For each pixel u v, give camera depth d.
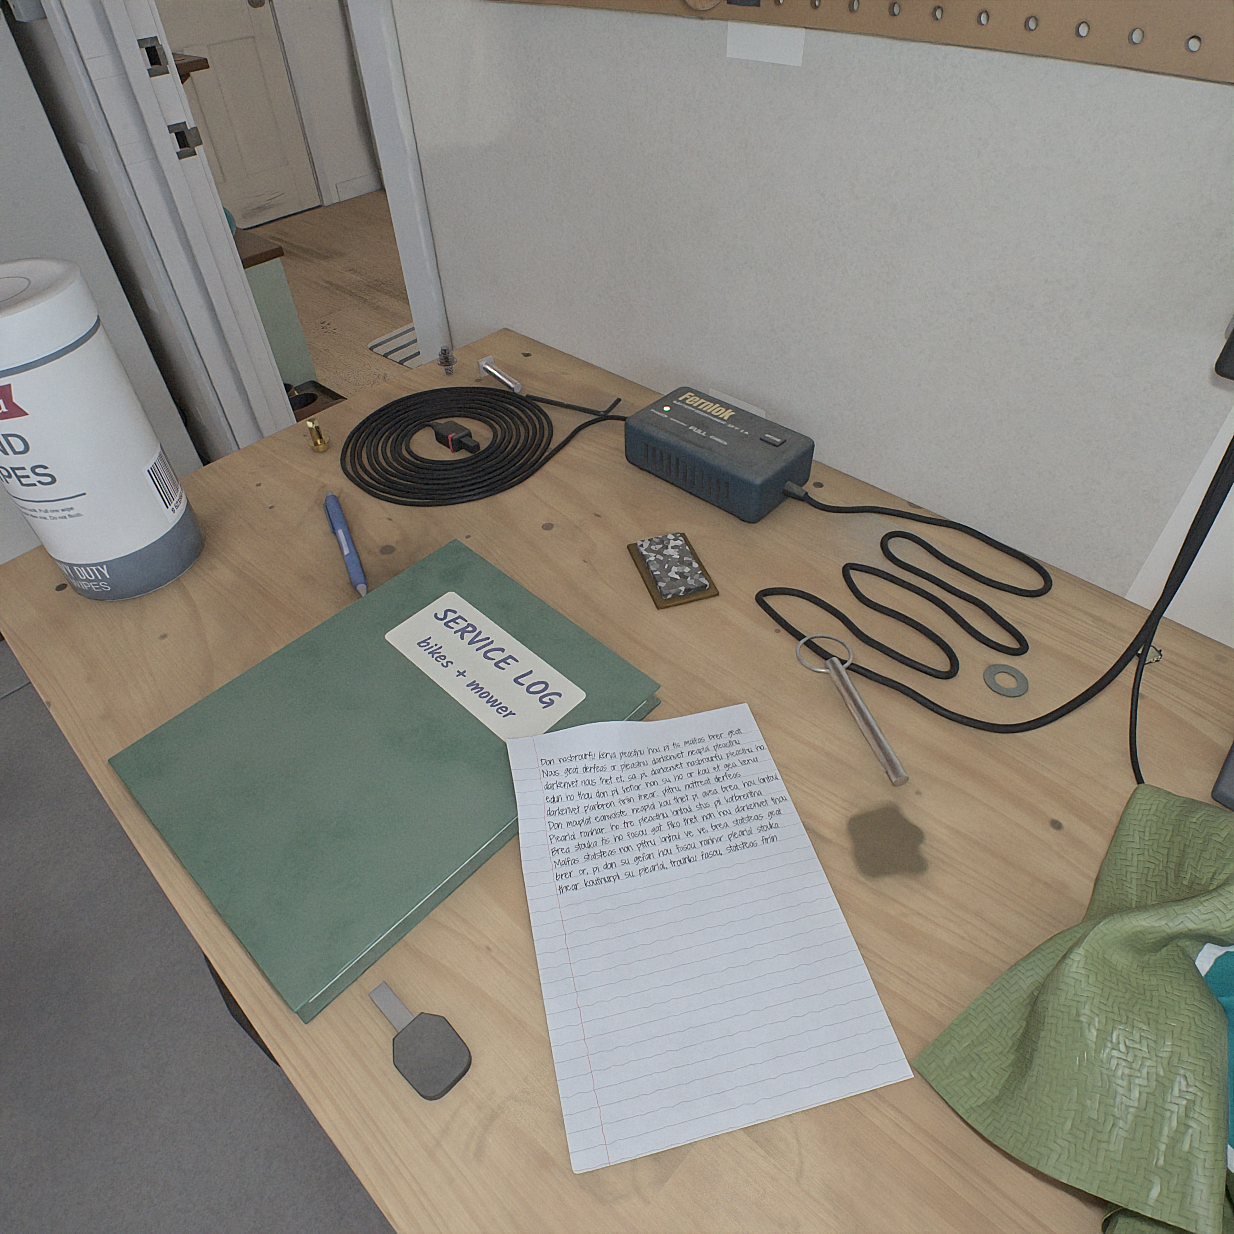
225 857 0.382
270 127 3.687
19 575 0.578
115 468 0.495
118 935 1.292
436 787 0.411
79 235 1.536
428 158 0.785
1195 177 0.376
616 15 0.552
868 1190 0.295
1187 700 0.458
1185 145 0.371
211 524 0.614
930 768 0.432
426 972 0.362
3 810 1.474
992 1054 0.312
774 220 0.556
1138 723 0.448
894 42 0.438
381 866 0.381
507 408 0.717
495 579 0.517
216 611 0.542
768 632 0.510
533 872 0.393
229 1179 1.039
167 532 0.545
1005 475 0.538
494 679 0.460
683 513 0.602
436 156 0.775
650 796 0.424
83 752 0.458
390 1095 0.325
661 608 0.526
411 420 0.707
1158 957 0.290
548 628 0.488
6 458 0.463
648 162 0.604
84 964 1.257
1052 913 0.370
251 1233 0.994
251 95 3.557
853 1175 0.299
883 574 0.540
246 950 0.371
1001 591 0.530
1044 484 0.521
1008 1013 0.321
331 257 3.511
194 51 3.302
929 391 0.544
